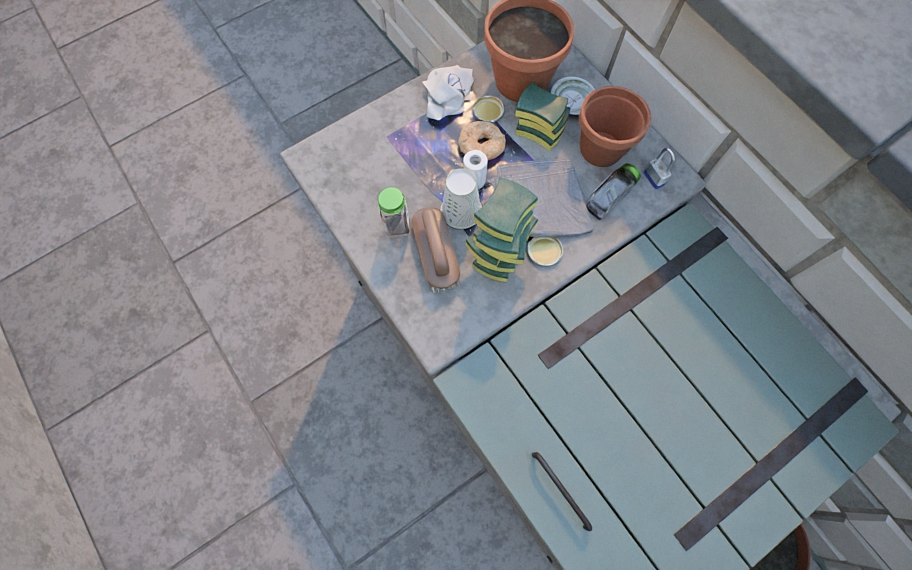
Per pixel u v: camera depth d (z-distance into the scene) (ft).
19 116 6.820
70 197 6.433
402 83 7.017
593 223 3.393
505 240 2.753
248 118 6.823
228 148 6.673
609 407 3.068
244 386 5.701
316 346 5.852
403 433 5.559
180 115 6.833
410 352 5.008
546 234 3.269
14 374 5.618
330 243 6.256
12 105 6.877
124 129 6.761
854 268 2.922
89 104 6.888
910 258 2.591
